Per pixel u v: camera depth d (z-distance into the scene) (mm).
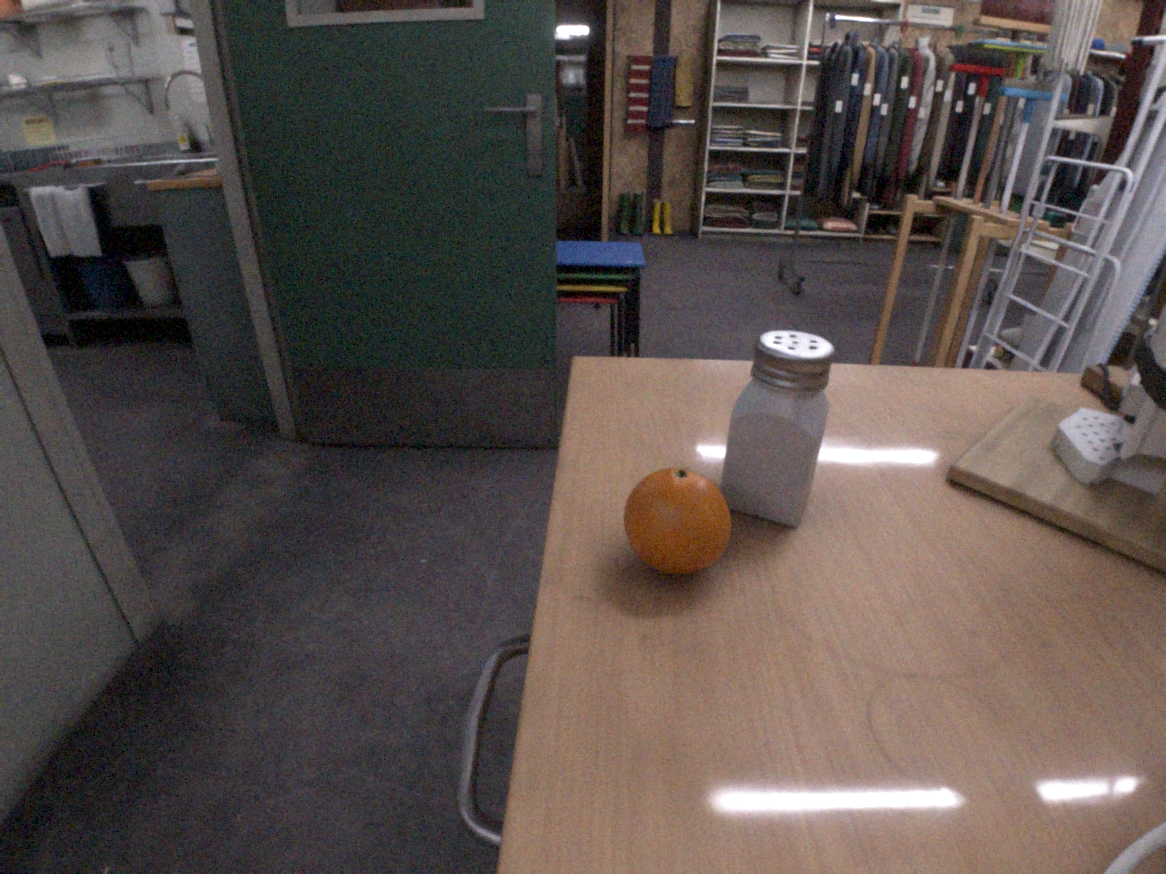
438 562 1585
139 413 2327
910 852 176
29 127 2964
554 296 1849
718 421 435
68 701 1087
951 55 3210
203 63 1559
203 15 1500
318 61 1534
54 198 2503
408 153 1651
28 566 1008
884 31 4772
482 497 1851
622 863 176
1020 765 200
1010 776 197
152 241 3286
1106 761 198
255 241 1813
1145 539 295
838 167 3630
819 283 4157
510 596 1479
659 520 269
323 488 1881
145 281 2865
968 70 1993
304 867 910
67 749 1056
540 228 1751
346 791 1030
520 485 1911
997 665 241
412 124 1614
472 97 1582
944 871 170
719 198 5658
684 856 178
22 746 971
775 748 211
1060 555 303
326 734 1130
